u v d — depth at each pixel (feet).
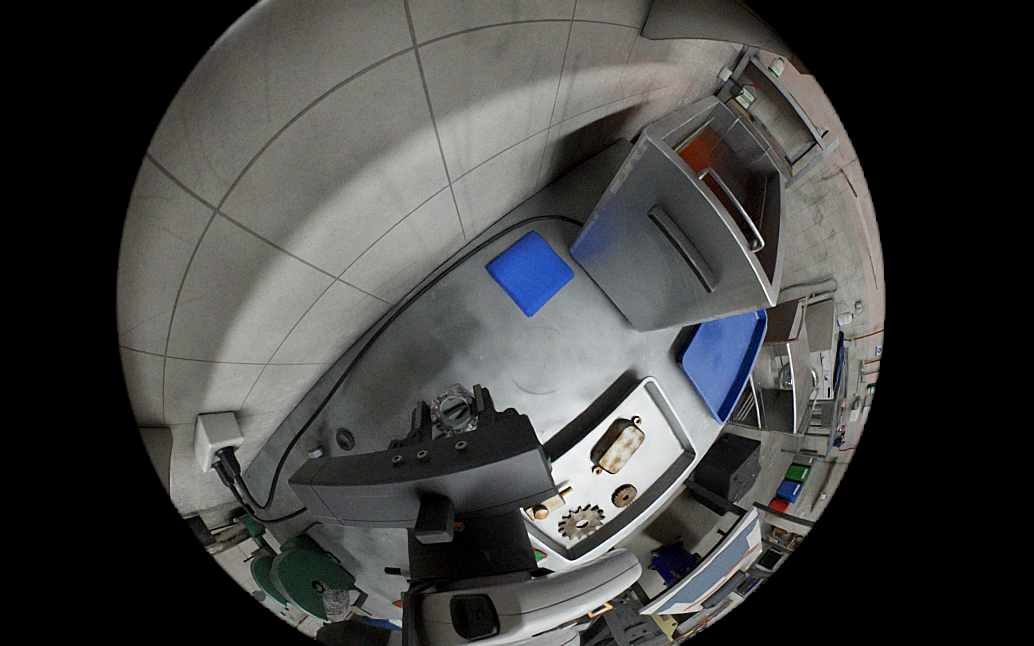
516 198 1.188
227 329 0.362
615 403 1.049
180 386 0.191
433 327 1.140
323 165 0.358
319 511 0.197
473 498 0.220
